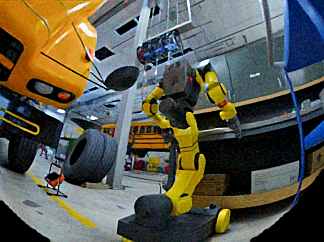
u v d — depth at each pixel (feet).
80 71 4.767
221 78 6.666
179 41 11.535
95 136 8.082
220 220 2.080
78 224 2.043
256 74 5.708
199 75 4.072
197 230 1.674
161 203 2.023
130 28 29.707
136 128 51.571
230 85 6.230
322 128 0.645
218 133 4.173
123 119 10.233
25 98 7.888
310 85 3.965
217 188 3.994
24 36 2.678
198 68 4.096
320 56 1.337
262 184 3.074
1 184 1.894
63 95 4.286
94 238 1.583
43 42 3.264
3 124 2.915
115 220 2.885
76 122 11.499
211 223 2.028
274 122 3.319
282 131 4.143
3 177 2.526
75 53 4.904
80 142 9.569
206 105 6.454
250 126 3.701
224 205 2.990
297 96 4.859
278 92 4.777
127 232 1.726
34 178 4.527
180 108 3.355
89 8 5.519
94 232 1.871
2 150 6.709
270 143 4.734
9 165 4.363
